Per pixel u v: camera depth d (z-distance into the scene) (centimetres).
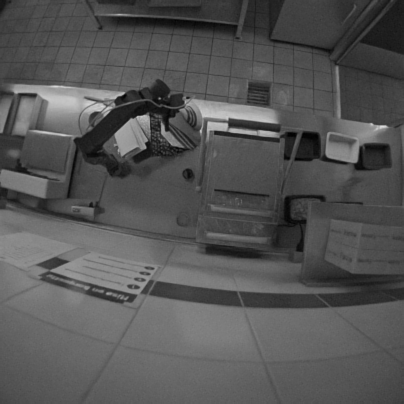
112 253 74.0
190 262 78.5
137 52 238.1
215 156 97.8
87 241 82.3
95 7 223.2
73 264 55.6
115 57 237.4
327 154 118.6
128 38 242.1
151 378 21.8
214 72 232.1
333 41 217.1
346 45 206.3
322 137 125.6
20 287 35.8
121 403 16.8
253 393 20.3
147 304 42.7
